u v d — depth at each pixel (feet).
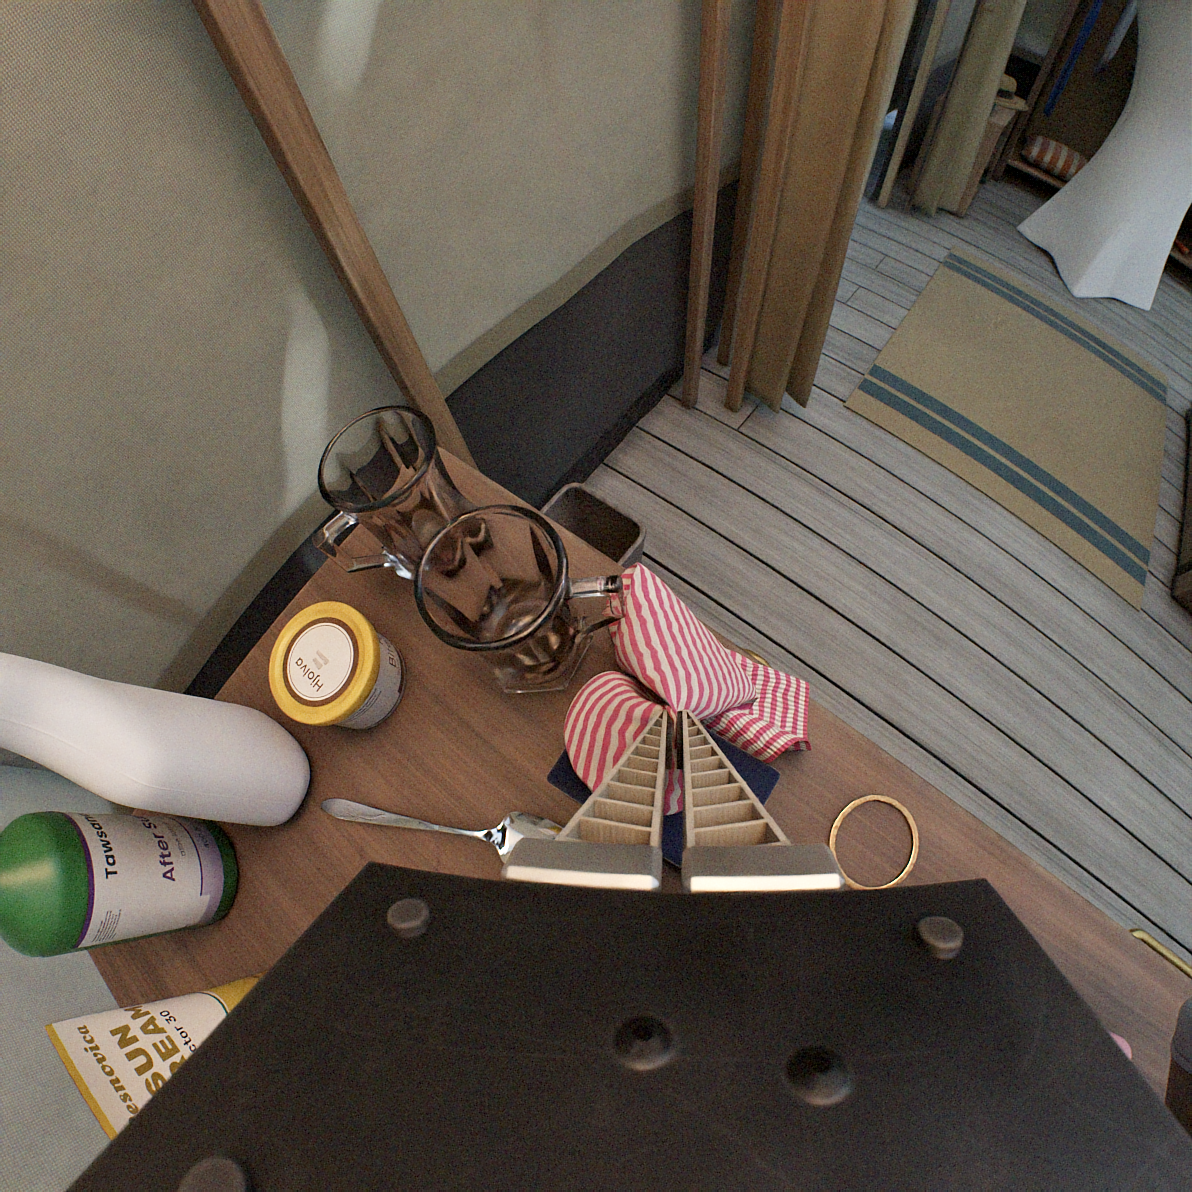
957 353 4.319
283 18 0.735
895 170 4.825
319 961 0.169
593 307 2.606
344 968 0.168
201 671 1.835
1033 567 3.499
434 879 0.232
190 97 0.722
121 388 1.050
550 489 3.664
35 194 0.600
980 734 3.111
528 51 1.270
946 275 4.792
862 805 0.839
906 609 3.471
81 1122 0.556
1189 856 2.554
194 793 0.627
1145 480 3.688
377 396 1.878
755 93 2.164
